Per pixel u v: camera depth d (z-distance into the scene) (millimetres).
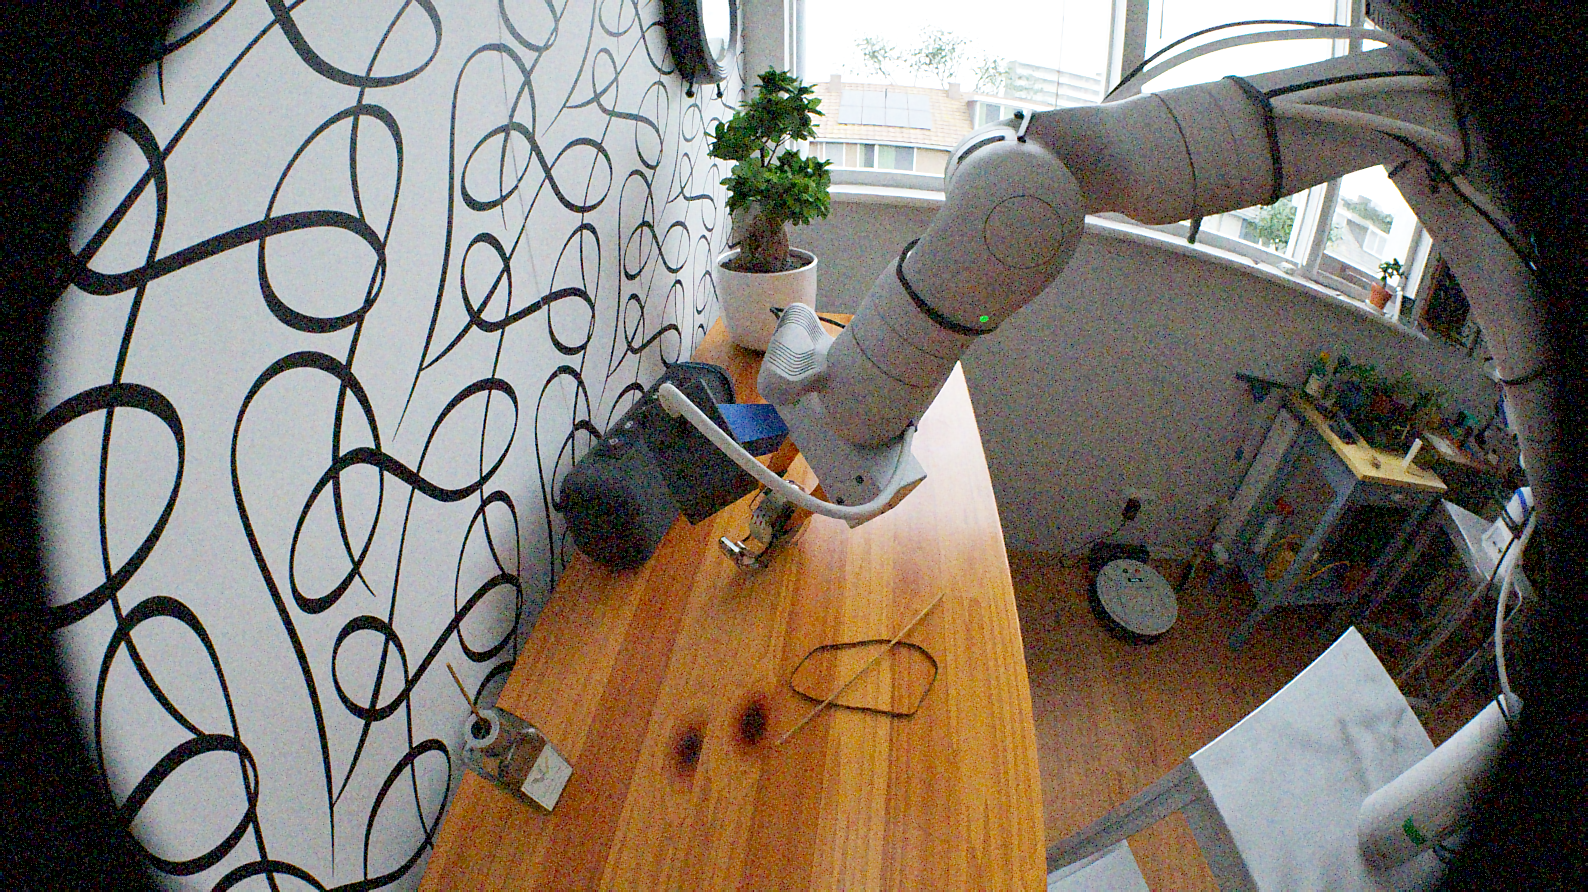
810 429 379
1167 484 1488
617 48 472
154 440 111
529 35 323
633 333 669
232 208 133
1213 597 1521
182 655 119
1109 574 1543
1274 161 146
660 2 537
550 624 427
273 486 189
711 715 369
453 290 326
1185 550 1646
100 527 80
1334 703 337
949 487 576
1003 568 481
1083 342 1255
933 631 428
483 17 263
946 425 673
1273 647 1308
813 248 1221
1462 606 632
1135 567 1559
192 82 80
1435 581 1110
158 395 112
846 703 378
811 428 377
